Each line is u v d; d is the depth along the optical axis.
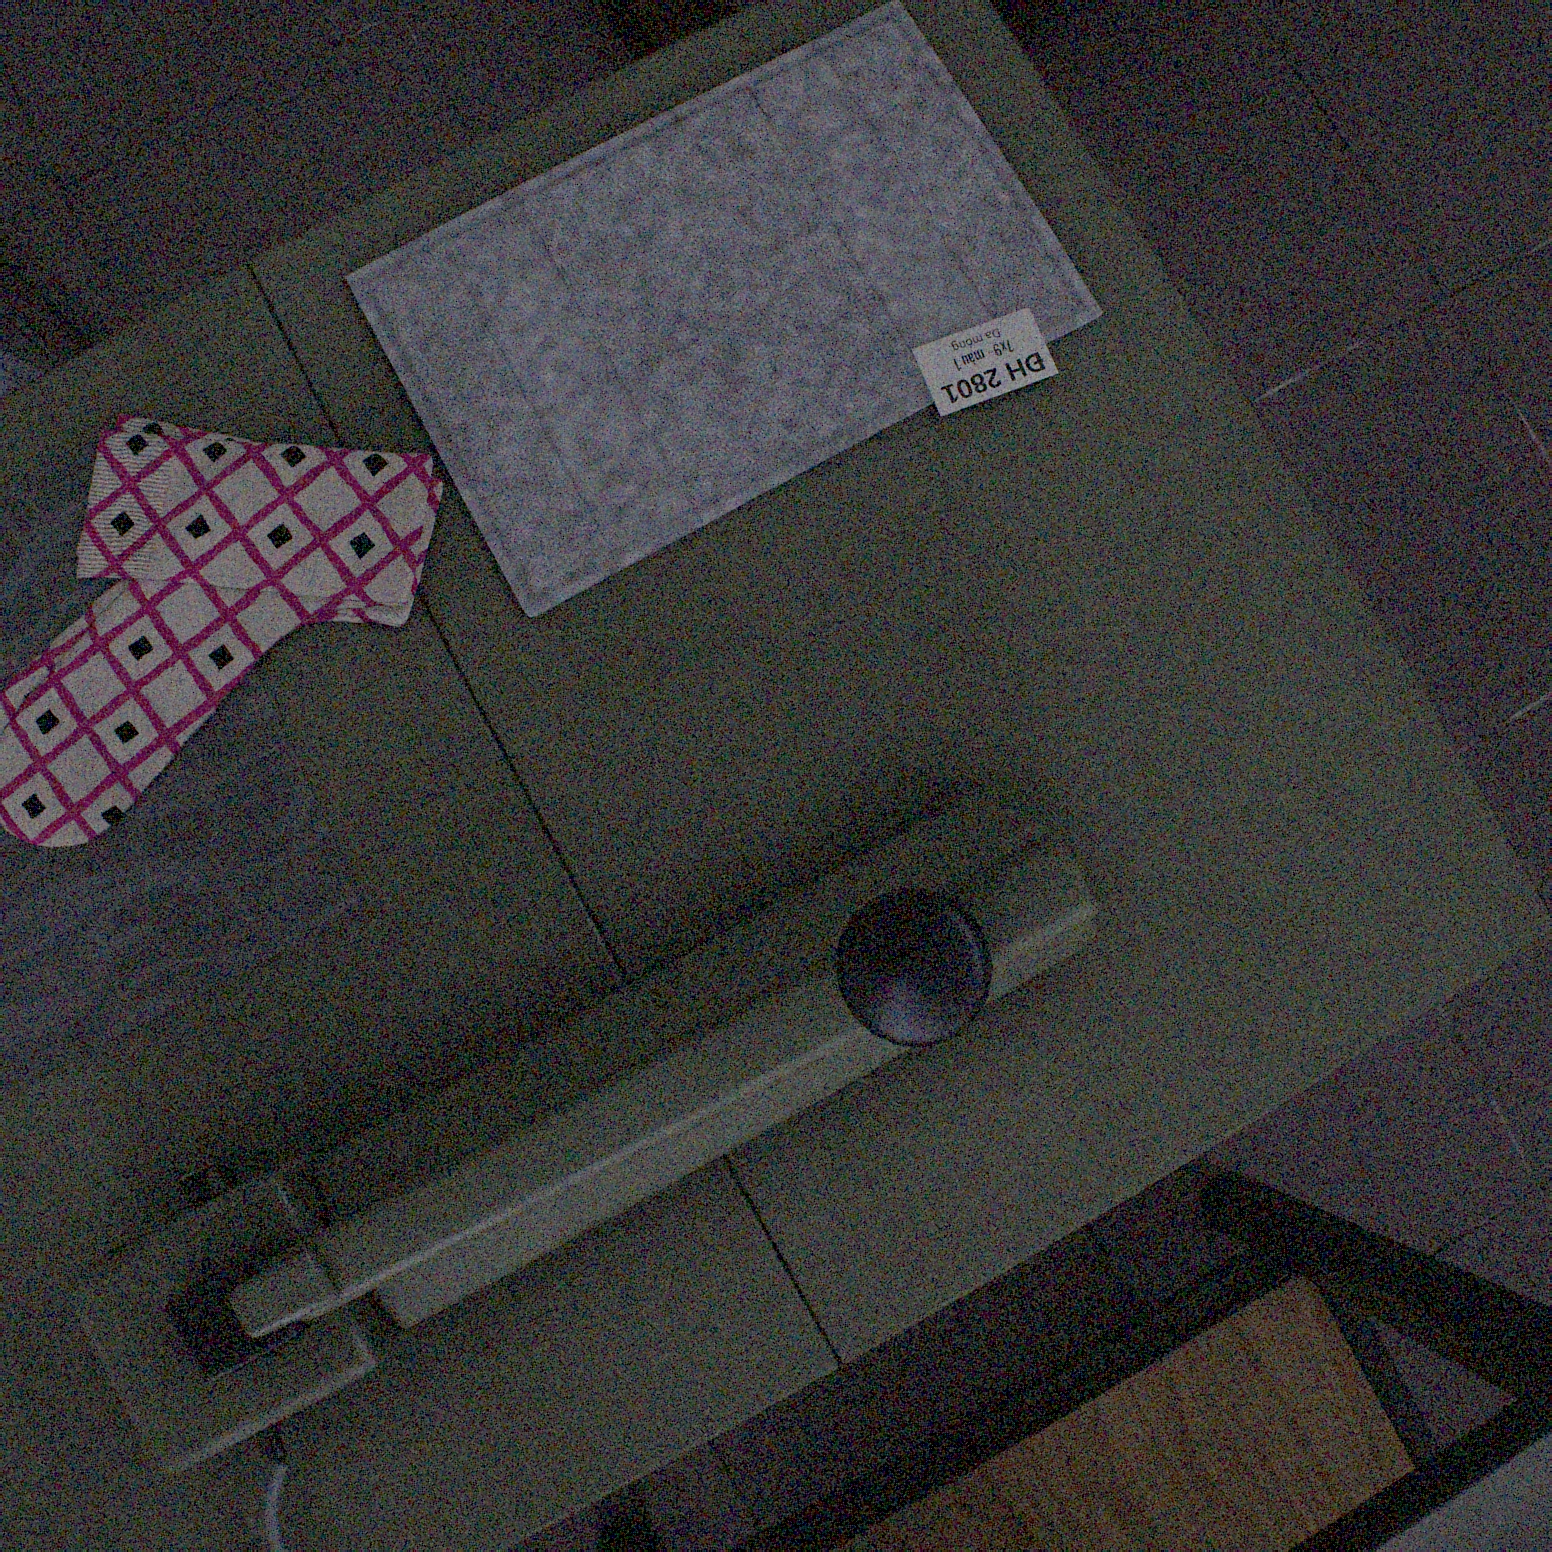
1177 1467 1.255
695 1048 0.504
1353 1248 1.158
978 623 0.713
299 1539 0.653
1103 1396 1.262
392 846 0.695
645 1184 0.634
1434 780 0.708
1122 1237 1.513
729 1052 0.500
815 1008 0.489
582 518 0.712
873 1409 1.487
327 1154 0.638
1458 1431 1.491
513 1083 0.634
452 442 0.716
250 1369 0.589
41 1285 0.666
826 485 0.721
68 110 1.653
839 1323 0.671
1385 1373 1.277
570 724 0.704
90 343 1.067
